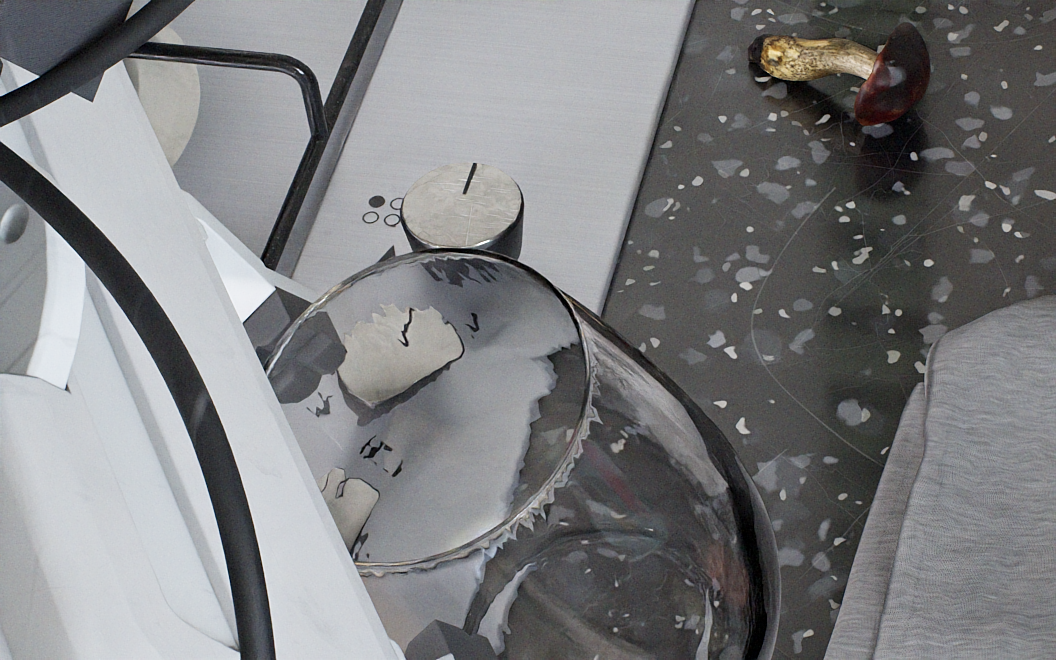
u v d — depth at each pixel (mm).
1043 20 927
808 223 875
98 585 373
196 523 408
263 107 930
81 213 356
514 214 841
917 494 783
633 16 938
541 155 898
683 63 929
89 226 354
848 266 861
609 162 893
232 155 916
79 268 409
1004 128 895
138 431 419
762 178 890
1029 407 799
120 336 432
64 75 378
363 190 895
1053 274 851
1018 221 867
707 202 885
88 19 376
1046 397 800
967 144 892
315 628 410
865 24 934
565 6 944
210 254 511
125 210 466
